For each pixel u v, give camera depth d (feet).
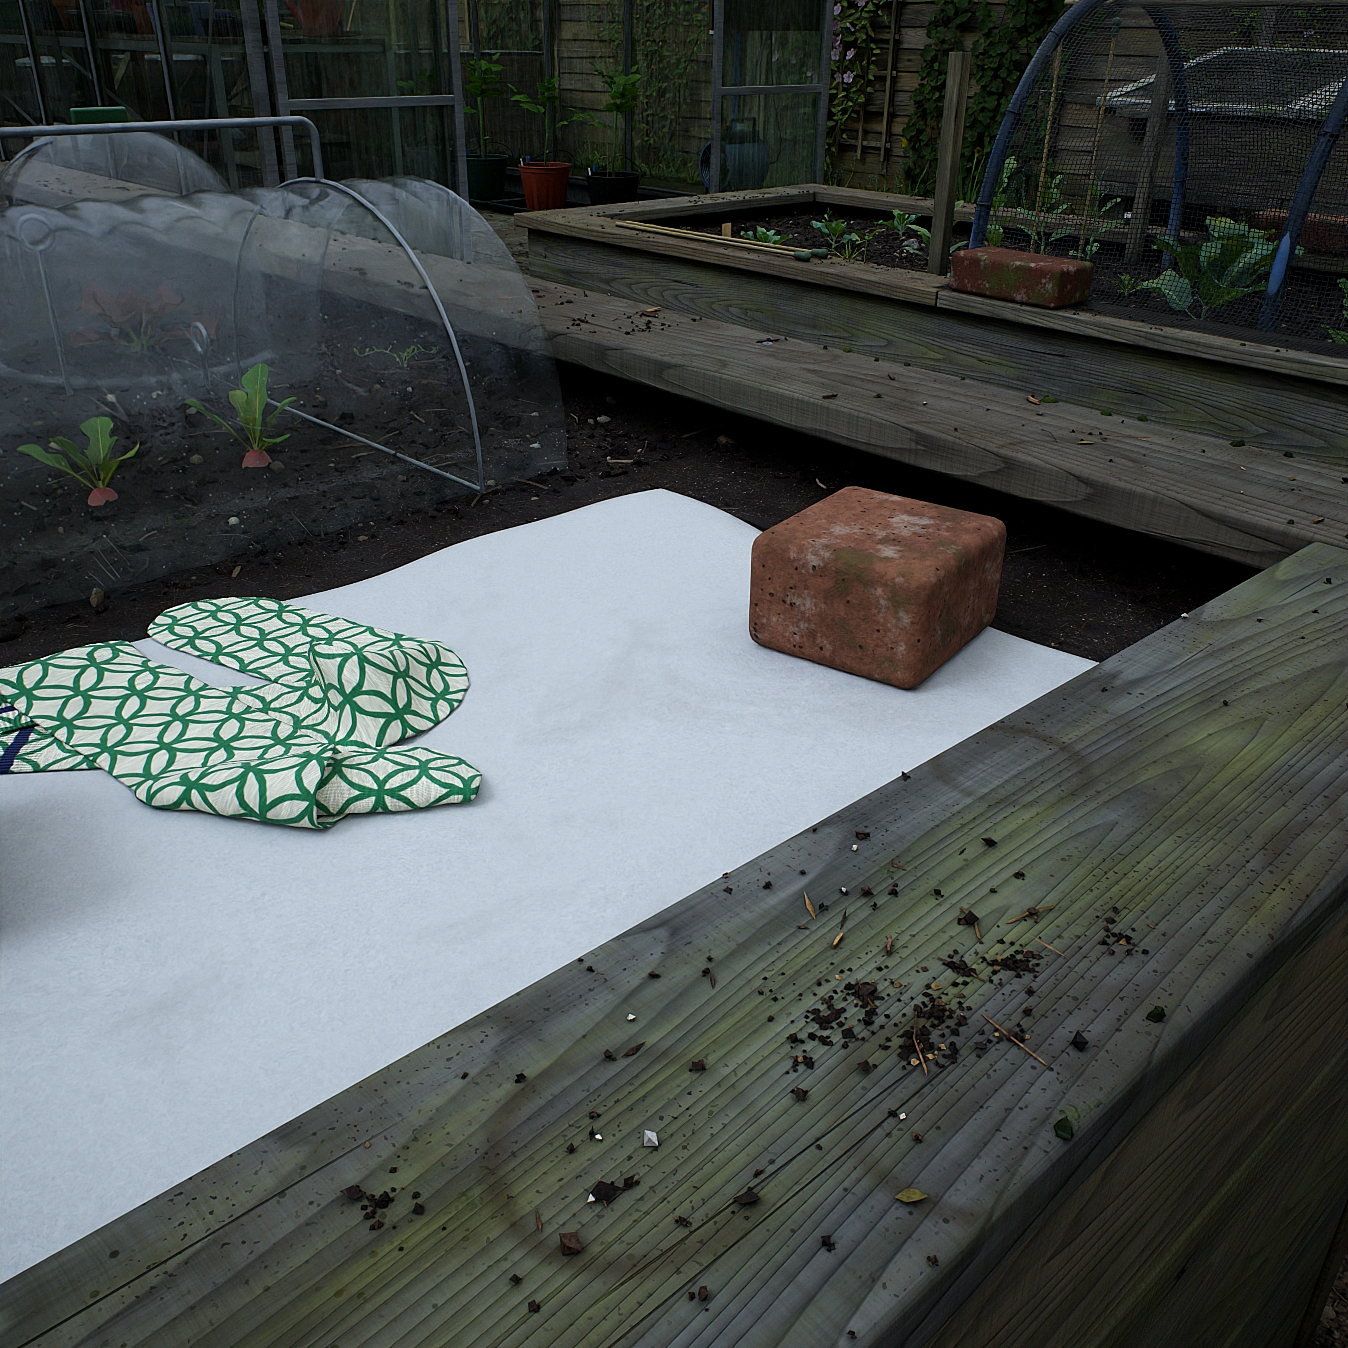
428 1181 0.920
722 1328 0.819
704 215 10.636
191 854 1.647
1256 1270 2.262
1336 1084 2.156
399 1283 0.845
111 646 2.128
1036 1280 1.339
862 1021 1.073
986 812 1.361
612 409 3.586
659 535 2.693
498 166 21.044
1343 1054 2.102
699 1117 0.977
